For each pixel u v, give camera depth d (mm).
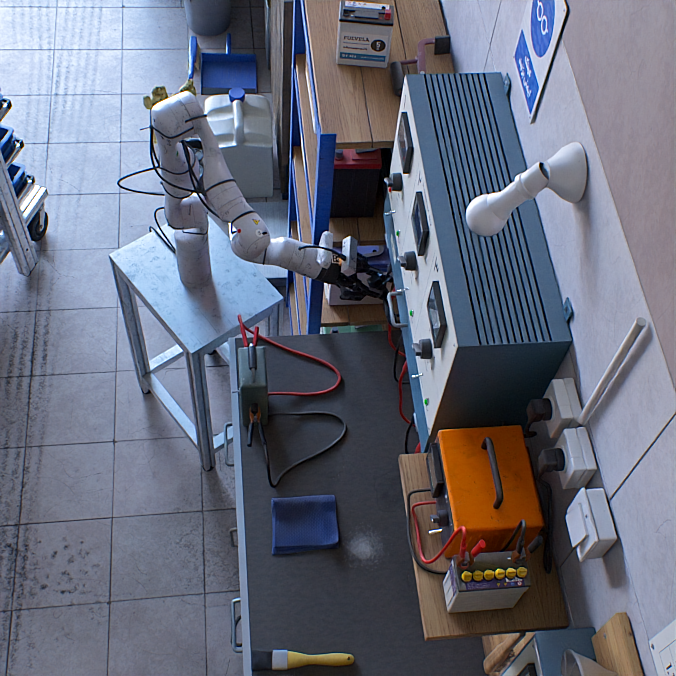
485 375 1613
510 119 1802
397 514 2353
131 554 3125
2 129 3342
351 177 2273
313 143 2524
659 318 1234
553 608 1650
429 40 2212
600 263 1421
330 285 2614
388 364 2581
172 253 2807
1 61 4262
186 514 3211
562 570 1667
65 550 3117
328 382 2537
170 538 3163
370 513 2349
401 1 2326
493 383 1640
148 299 2715
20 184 3489
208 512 3220
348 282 2222
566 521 1482
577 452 1478
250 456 2407
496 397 1685
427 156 1737
